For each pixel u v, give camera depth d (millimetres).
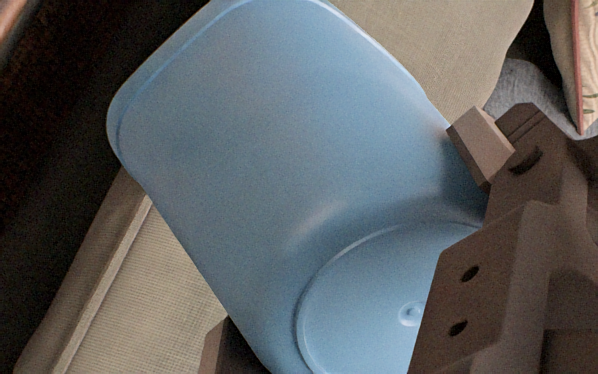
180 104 191
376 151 149
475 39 588
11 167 1249
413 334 155
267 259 143
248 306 147
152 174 190
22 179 1253
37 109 1270
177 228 179
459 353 87
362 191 141
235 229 154
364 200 140
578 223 108
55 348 463
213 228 160
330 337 150
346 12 519
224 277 155
